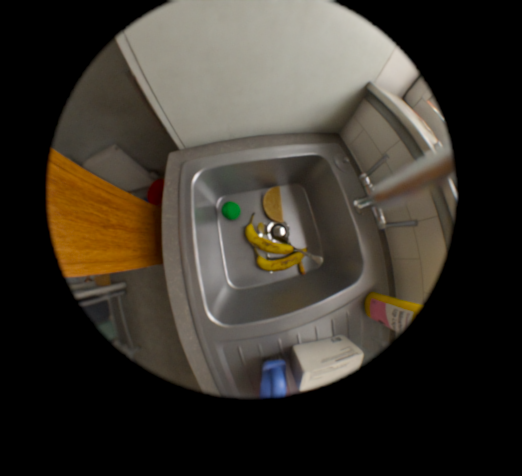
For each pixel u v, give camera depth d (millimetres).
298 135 355
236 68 166
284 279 354
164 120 227
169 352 554
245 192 471
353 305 178
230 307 236
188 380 403
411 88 143
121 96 372
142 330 614
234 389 89
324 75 184
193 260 219
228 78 182
